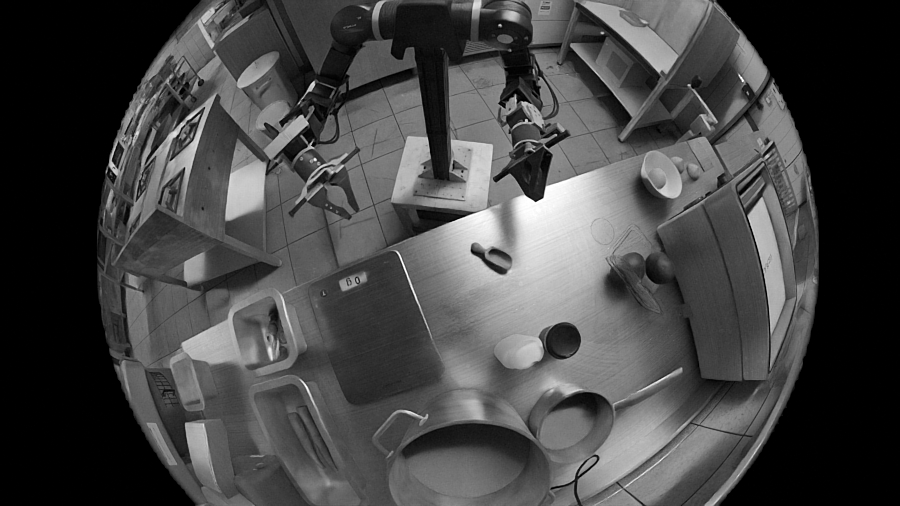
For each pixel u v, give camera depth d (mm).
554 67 1860
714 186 640
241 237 1333
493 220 604
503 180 1609
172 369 409
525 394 522
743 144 713
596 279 575
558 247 591
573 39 1819
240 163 1678
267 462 384
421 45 445
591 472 468
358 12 370
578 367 533
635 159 647
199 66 2171
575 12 1289
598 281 574
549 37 1765
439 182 1078
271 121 1629
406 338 528
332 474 467
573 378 527
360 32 408
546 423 497
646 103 1263
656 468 359
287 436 447
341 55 461
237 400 499
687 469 274
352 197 482
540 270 580
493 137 1678
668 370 520
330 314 537
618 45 1303
